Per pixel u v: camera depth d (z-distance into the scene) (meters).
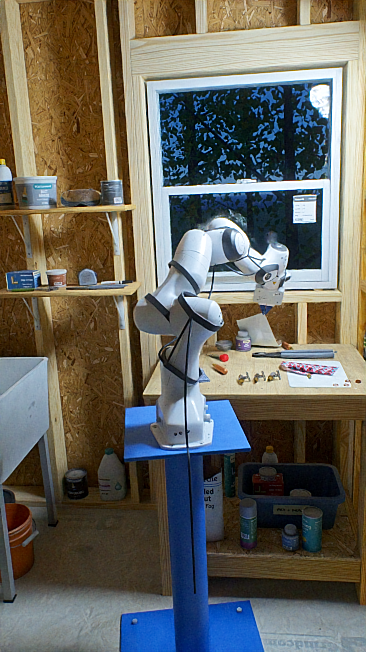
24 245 2.528
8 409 1.987
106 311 2.561
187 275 1.486
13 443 2.043
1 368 2.416
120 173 2.352
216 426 1.542
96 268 2.515
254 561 1.991
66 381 2.674
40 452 2.443
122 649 1.817
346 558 1.944
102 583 2.153
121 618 1.953
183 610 1.647
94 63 2.296
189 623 1.653
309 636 1.853
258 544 2.043
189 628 1.657
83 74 2.312
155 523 2.531
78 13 2.255
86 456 2.764
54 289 2.228
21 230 2.512
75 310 2.578
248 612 1.952
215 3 2.187
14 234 2.521
